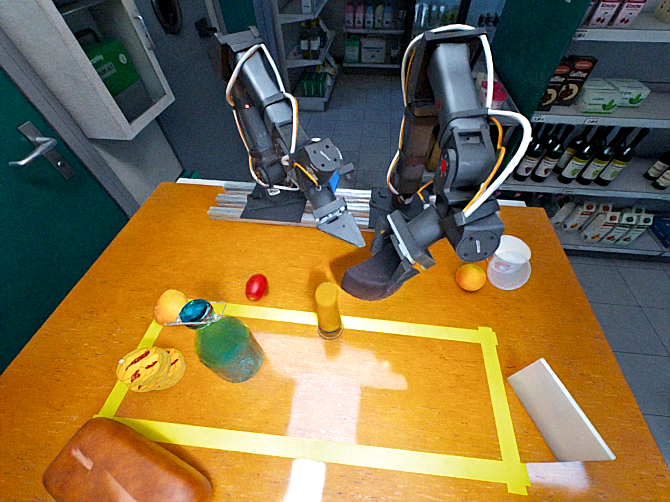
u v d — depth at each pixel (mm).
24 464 499
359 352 621
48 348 629
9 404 559
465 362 607
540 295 709
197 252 800
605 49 1296
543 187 1505
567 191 1509
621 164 1396
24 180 824
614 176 1451
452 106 408
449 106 411
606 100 1212
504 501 466
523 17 1311
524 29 1293
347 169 585
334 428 532
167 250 805
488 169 377
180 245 817
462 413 547
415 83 502
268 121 568
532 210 903
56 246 924
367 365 604
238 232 848
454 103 408
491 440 519
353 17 3712
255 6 2454
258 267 767
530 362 607
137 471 422
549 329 653
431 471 491
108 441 446
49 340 641
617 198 1916
